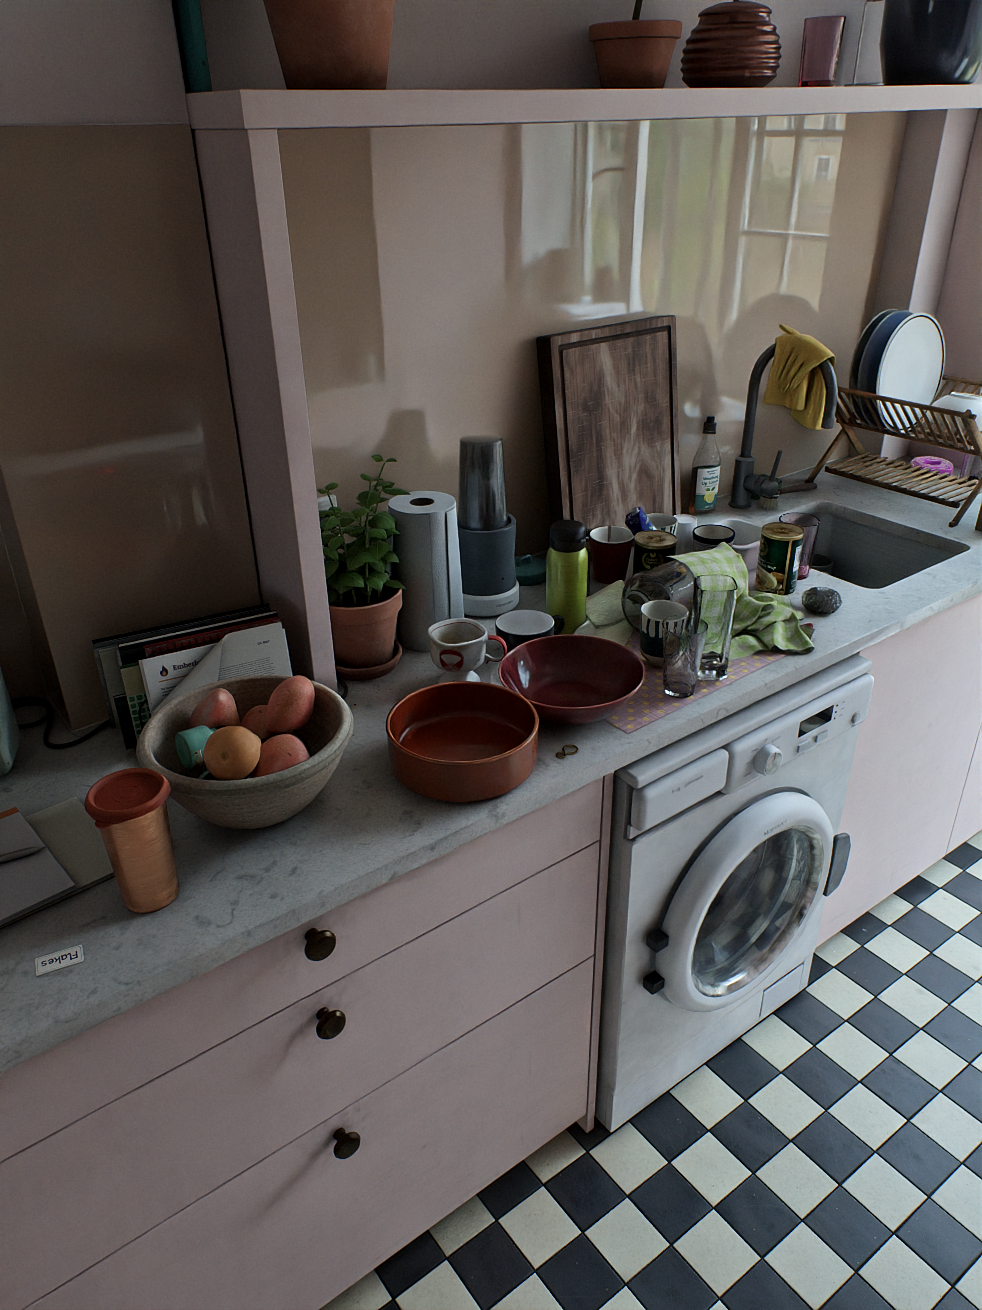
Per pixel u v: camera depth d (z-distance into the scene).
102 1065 1.109
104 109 1.226
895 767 2.092
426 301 1.701
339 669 1.625
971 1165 1.821
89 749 1.472
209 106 1.229
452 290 1.723
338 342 1.631
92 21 1.184
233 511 1.531
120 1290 1.270
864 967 2.241
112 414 1.366
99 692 1.514
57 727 1.528
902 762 2.104
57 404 1.318
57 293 1.268
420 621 1.691
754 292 2.188
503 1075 1.627
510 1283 1.651
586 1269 1.668
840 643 1.720
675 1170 1.820
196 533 1.508
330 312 1.602
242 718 1.387
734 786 1.614
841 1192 1.779
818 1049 2.049
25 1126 1.078
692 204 1.980
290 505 1.416
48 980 1.074
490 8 1.574
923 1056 2.029
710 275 2.086
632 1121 1.908
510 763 1.322
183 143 1.289
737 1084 1.977
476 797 1.324
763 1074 1.997
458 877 1.359
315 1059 1.325
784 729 1.641
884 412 2.273
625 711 1.534
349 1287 1.650
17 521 1.345
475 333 1.786
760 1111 1.923
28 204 1.212
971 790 2.412
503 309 1.803
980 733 2.304
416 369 1.741
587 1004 1.703
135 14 1.208
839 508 2.331
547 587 1.731
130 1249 1.252
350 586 1.558
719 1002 1.814
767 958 1.891
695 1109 1.929
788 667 1.648
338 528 1.593
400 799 1.347
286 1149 1.362
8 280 1.230
